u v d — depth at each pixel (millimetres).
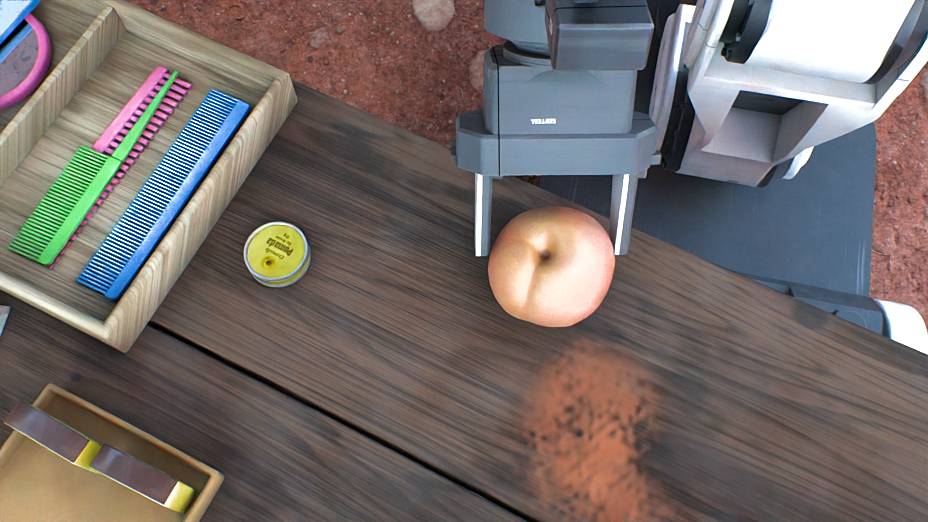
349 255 596
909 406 548
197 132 630
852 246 1168
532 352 566
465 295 583
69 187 607
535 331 572
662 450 540
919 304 1316
